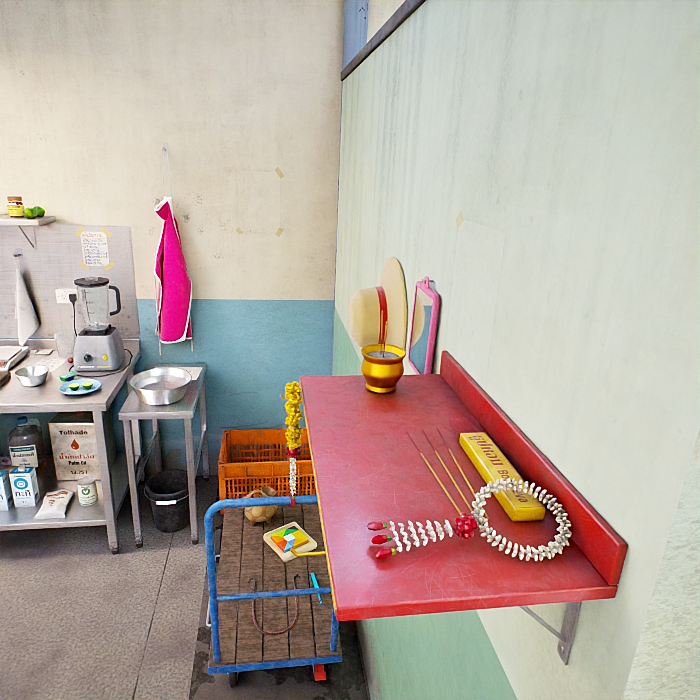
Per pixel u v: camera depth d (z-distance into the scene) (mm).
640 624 544
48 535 2740
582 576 583
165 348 3019
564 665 684
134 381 2583
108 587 2433
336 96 2721
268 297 3009
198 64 2586
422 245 1291
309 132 2759
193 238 2847
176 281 2798
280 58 2629
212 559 1664
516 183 806
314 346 3145
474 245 970
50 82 2522
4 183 2632
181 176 2738
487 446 804
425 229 1266
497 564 595
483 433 842
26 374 2512
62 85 2533
